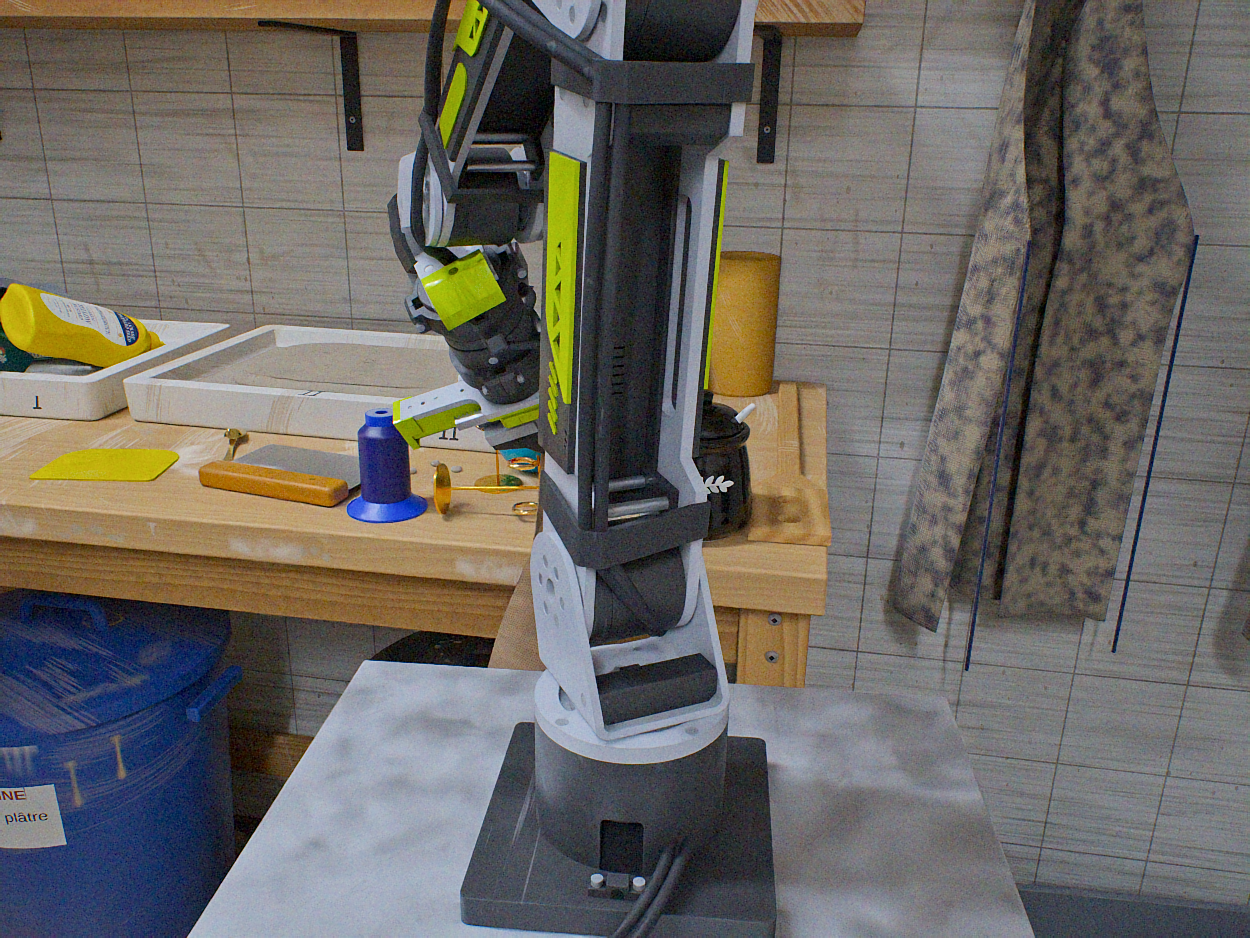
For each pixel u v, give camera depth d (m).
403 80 1.382
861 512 1.468
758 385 1.335
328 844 0.526
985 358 1.197
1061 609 1.353
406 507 0.943
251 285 1.517
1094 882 1.598
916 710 0.650
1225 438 1.348
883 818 0.552
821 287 1.375
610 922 0.469
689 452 0.483
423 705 0.646
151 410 1.181
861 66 1.279
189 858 1.395
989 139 1.280
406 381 1.204
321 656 1.713
